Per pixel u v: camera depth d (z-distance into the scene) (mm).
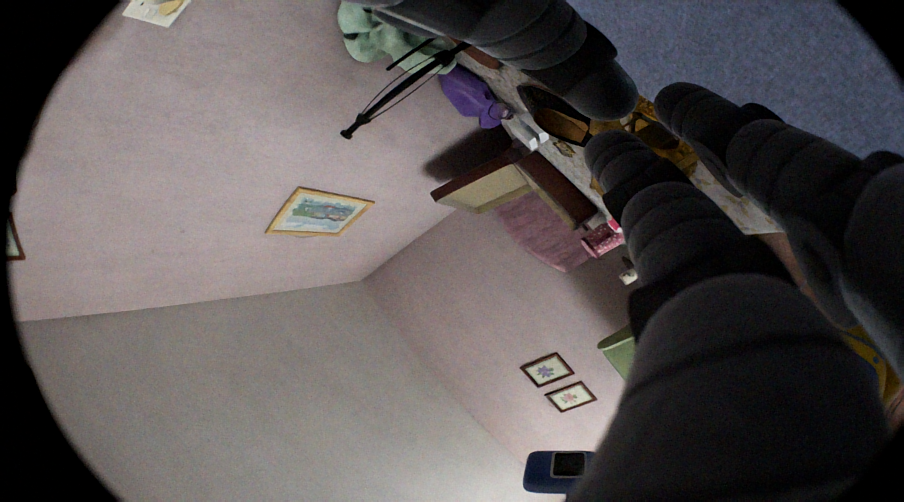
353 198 1153
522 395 1893
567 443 1753
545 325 1832
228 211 722
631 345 1378
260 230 940
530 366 1860
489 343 1978
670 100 51
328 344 1599
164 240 563
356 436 1180
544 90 384
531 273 1861
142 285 581
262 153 625
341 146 823
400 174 1209
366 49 426
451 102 849
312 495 645
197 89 291
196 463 365
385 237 1806
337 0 294
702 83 85
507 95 613
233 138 501
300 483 672
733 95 74
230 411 744
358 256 1841
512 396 1921
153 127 269
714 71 71
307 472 761
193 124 364
